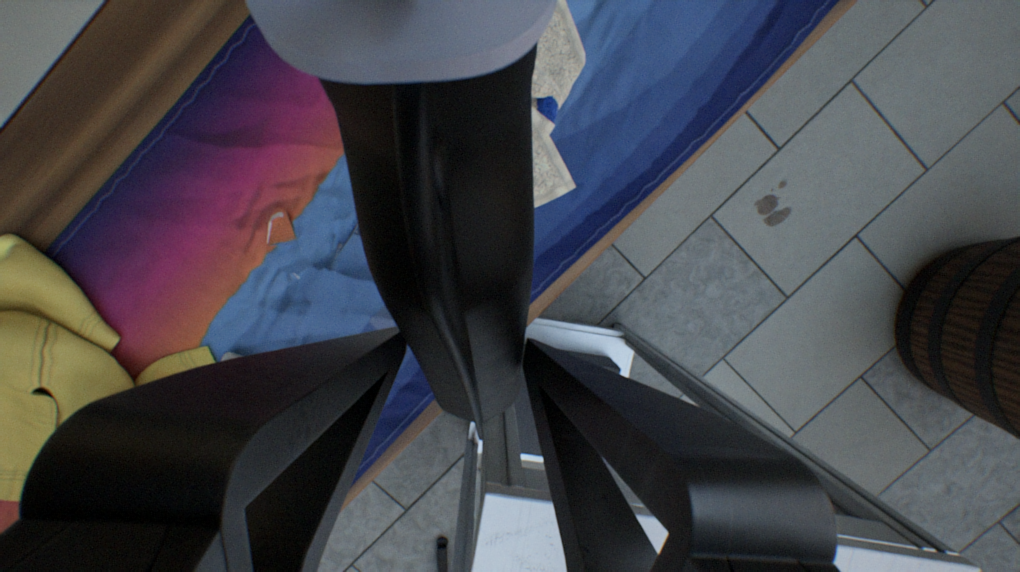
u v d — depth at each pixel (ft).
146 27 0.945
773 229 4.318
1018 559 4.893
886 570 1.212
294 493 0.244
